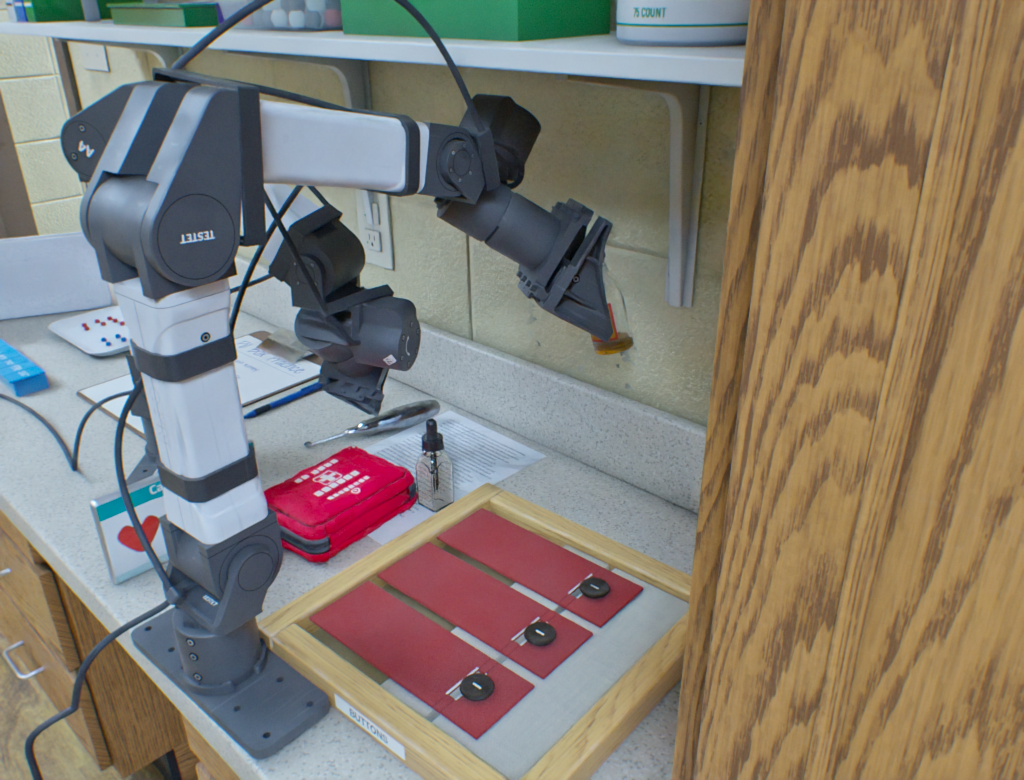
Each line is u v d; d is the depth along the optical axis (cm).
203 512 61.3
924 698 33.5
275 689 67.7
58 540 88.9
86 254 148.8
